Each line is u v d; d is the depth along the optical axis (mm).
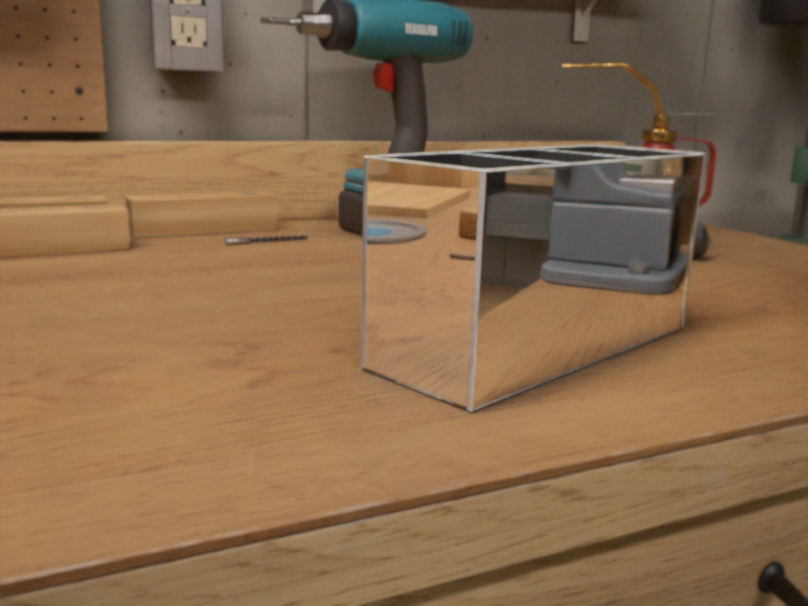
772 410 403
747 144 1238
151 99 850
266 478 318
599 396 415
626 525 364
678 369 459
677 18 1121
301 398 400
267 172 902
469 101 1013
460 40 832
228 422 369
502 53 1017
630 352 487
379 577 311
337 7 761
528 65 1037
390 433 363
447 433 364
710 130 1199
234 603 286
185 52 803
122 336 488
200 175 871
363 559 305
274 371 436
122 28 821
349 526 299
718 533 445
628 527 365
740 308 597
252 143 887
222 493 305
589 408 398
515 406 398
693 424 383
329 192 940
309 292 605
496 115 1035
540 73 1048
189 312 543
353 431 363
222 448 343
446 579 326
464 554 326
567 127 1087
